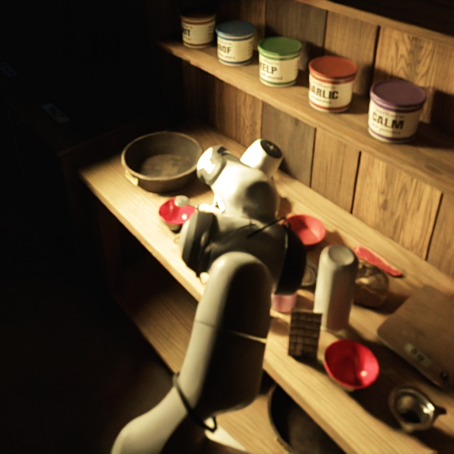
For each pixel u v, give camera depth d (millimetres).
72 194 2181
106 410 1927
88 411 1926
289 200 1704
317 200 1698
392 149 1221
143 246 2578
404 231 1489
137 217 1662
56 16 3102
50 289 2429
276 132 1805
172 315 2041
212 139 2036
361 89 1447
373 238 1541
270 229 877
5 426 1891
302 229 1577
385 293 1289
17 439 1850
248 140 1951
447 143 1233
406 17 1083
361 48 1403
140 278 2209
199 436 706
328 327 1207
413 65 1298
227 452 691
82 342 2178
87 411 1926
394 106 1191
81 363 2095
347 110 1383
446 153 1199
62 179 2154
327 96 1356
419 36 1038
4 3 3666
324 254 1155
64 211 2293
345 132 1292
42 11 3261
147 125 2303
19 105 2417
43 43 3058
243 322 727
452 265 1391
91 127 2222
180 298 2111
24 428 1882
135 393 1978
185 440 686
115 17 2496
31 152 2433
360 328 1280
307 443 1608
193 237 854
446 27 1027
